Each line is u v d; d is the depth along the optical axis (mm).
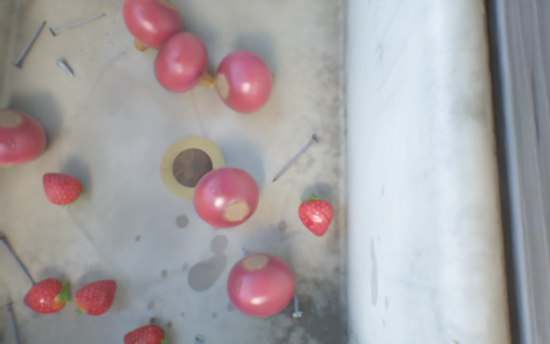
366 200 281
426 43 169
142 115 399
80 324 366
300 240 372
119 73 408
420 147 173
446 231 152
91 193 387
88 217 383
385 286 226
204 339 360
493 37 169
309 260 369
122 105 401
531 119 155
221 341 359
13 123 351
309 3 413
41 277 375
